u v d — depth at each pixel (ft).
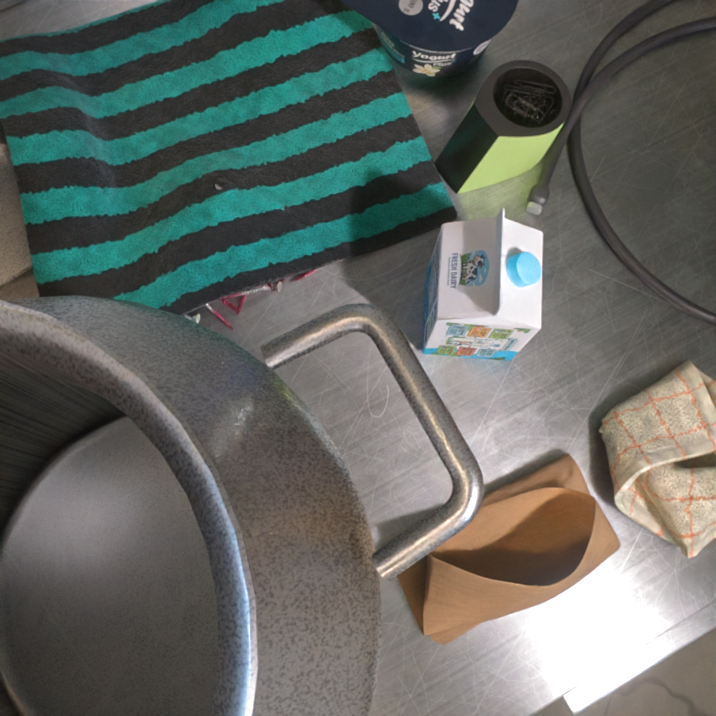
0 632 1.567
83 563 1.605
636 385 1.739
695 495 1.559
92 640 1.569
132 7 1.951
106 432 1.670
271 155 1.841
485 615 1.531
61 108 1.751
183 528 1.626
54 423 1.504
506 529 1.619
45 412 1.427
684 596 1.629
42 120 1.720
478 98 1.685
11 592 1.588
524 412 1.718
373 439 1.697
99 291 1.748
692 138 1.893
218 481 0.584
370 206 1.818
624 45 1.953
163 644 1.570
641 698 4.331
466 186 1.821
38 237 1.673
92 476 1.649
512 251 1.479
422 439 1.699
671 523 1.594
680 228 1.834
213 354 0.894
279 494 0.797
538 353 1.752
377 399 1.719
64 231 1.697
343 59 1.913
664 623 1.615
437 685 1.577
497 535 1.617
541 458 1.694
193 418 0.778
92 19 1.940
